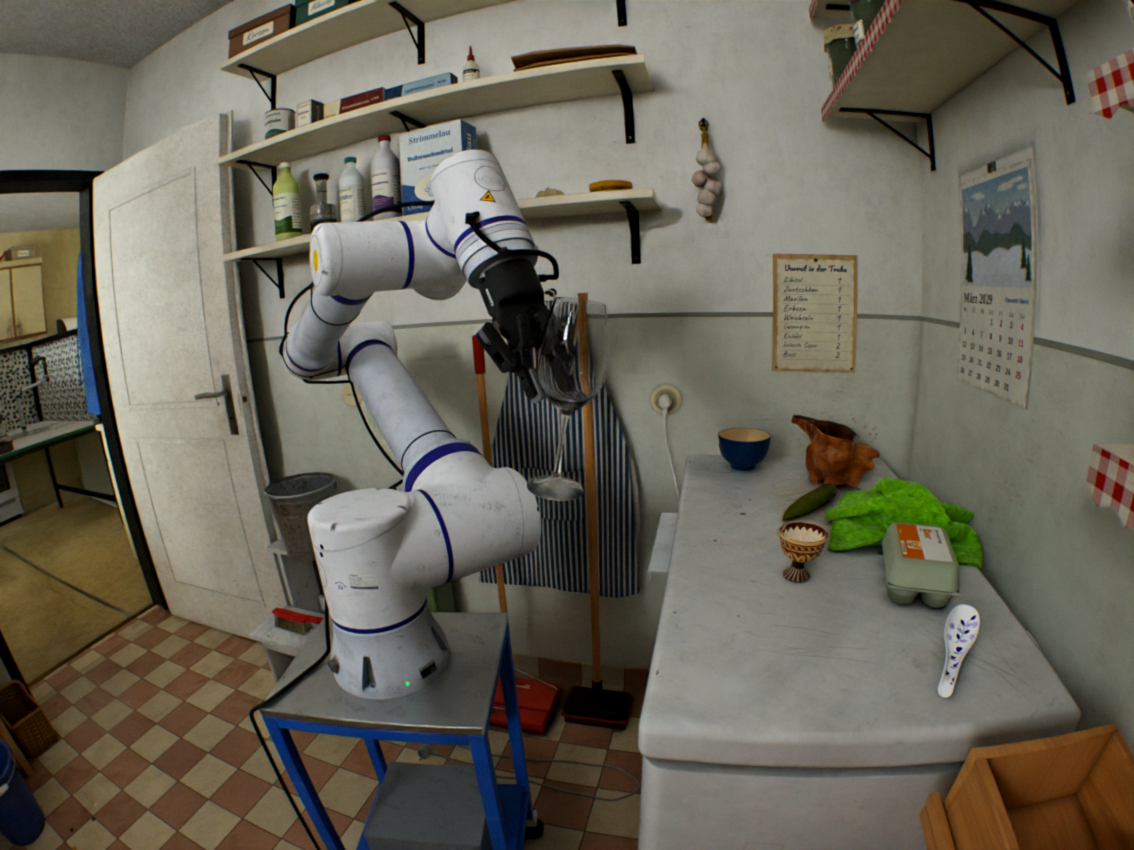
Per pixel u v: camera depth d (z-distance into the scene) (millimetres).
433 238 692
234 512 1762
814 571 762
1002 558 767
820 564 780
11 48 925
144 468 1849
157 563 1995
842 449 1030
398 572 734
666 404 1381
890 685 501
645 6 1146
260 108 1497
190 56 1510
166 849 937
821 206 1187
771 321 1297
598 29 1195
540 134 1315
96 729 1302
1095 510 510
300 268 1612
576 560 1564
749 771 491
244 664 1794
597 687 1536
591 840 1125
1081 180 481
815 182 1174
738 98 1164
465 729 685
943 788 432
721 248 1283
